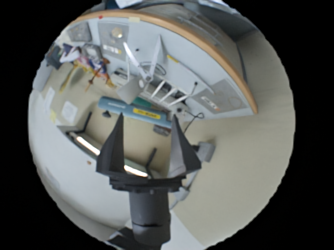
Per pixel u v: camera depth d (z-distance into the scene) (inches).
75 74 21.90
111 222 20.83
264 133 6.83
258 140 7.59
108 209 22.42
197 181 14.76
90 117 24.46
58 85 18.71
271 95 6.11
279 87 3.83
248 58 11.80
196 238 4.11
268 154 4.96
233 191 7.25
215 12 9.52
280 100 4.00
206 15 13.54
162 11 7.21
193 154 4.17
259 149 6.87
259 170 5.32
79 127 22.98
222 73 7.86
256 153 7.12
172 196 17.46
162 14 7.11
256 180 4.91
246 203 3.87
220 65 7.16
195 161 3.98
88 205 19.22
